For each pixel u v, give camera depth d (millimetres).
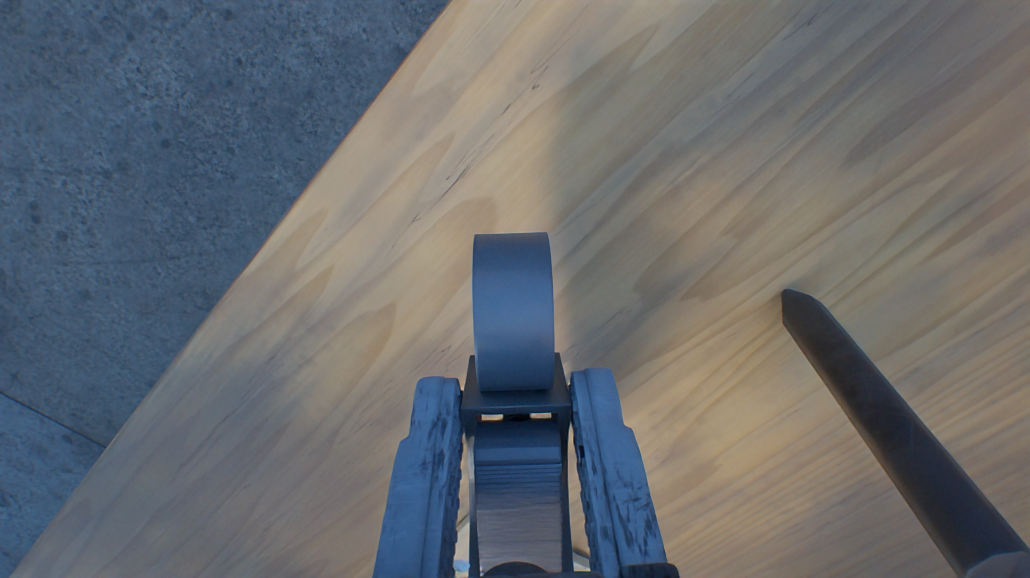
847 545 337
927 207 229
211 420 290
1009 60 201
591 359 269
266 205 1187
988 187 225
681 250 240
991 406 282
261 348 267
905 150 218
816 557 343
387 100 210
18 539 1749
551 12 195
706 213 231
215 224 1209
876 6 193
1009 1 191
